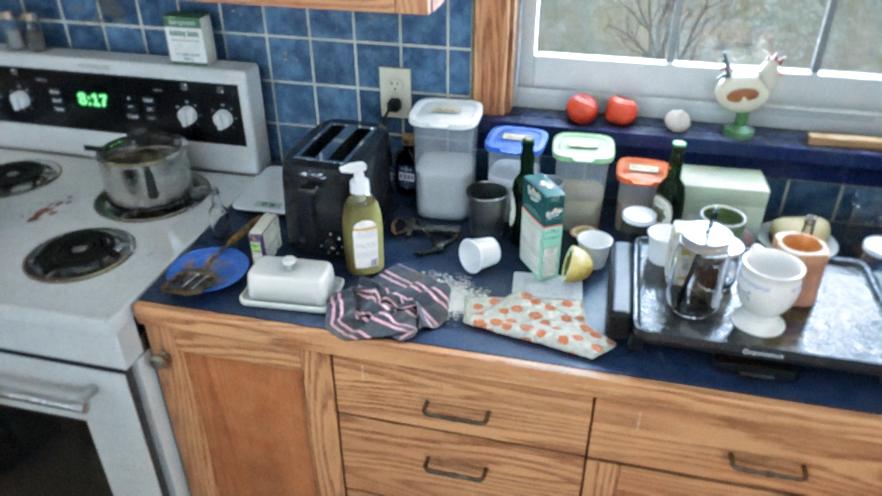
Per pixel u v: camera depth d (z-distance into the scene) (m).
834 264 1.274
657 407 1.138
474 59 1.522
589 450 1.221
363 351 1.206
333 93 1.649
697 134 1.483
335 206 1.342
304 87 1.659
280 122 1.723
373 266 1.349
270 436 1.417
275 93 1.685
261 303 1.270
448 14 1.494
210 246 1.450
